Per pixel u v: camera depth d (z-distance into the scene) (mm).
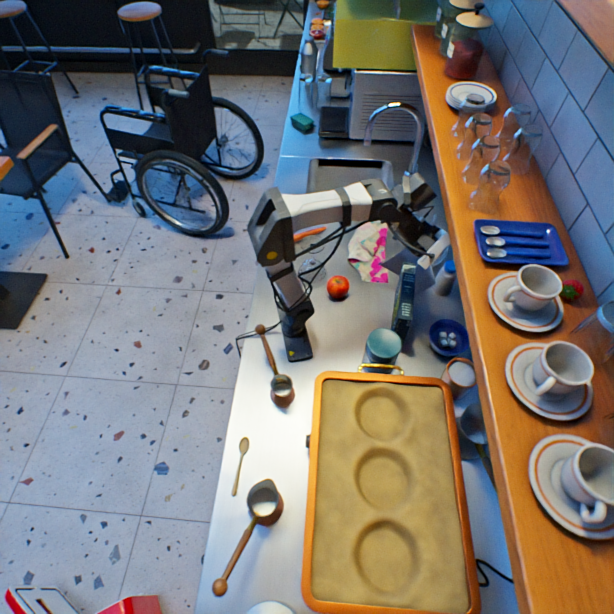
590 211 649
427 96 984
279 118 3452
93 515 1660
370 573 718
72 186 2935
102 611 1217
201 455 1804
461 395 976
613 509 437
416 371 1053
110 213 2756
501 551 814
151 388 1995
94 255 2526
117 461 1789
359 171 1643
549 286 580
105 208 2787
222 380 2020
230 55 3780
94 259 2506
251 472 908
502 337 578
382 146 1649
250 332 1114
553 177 762
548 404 510
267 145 3214
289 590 778
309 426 970
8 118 2389
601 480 445
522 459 479
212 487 1725
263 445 944
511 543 441
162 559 1568
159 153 2148
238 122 3420
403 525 740
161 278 2411
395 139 1640
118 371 2051
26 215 2754
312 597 668
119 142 2264
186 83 3844
